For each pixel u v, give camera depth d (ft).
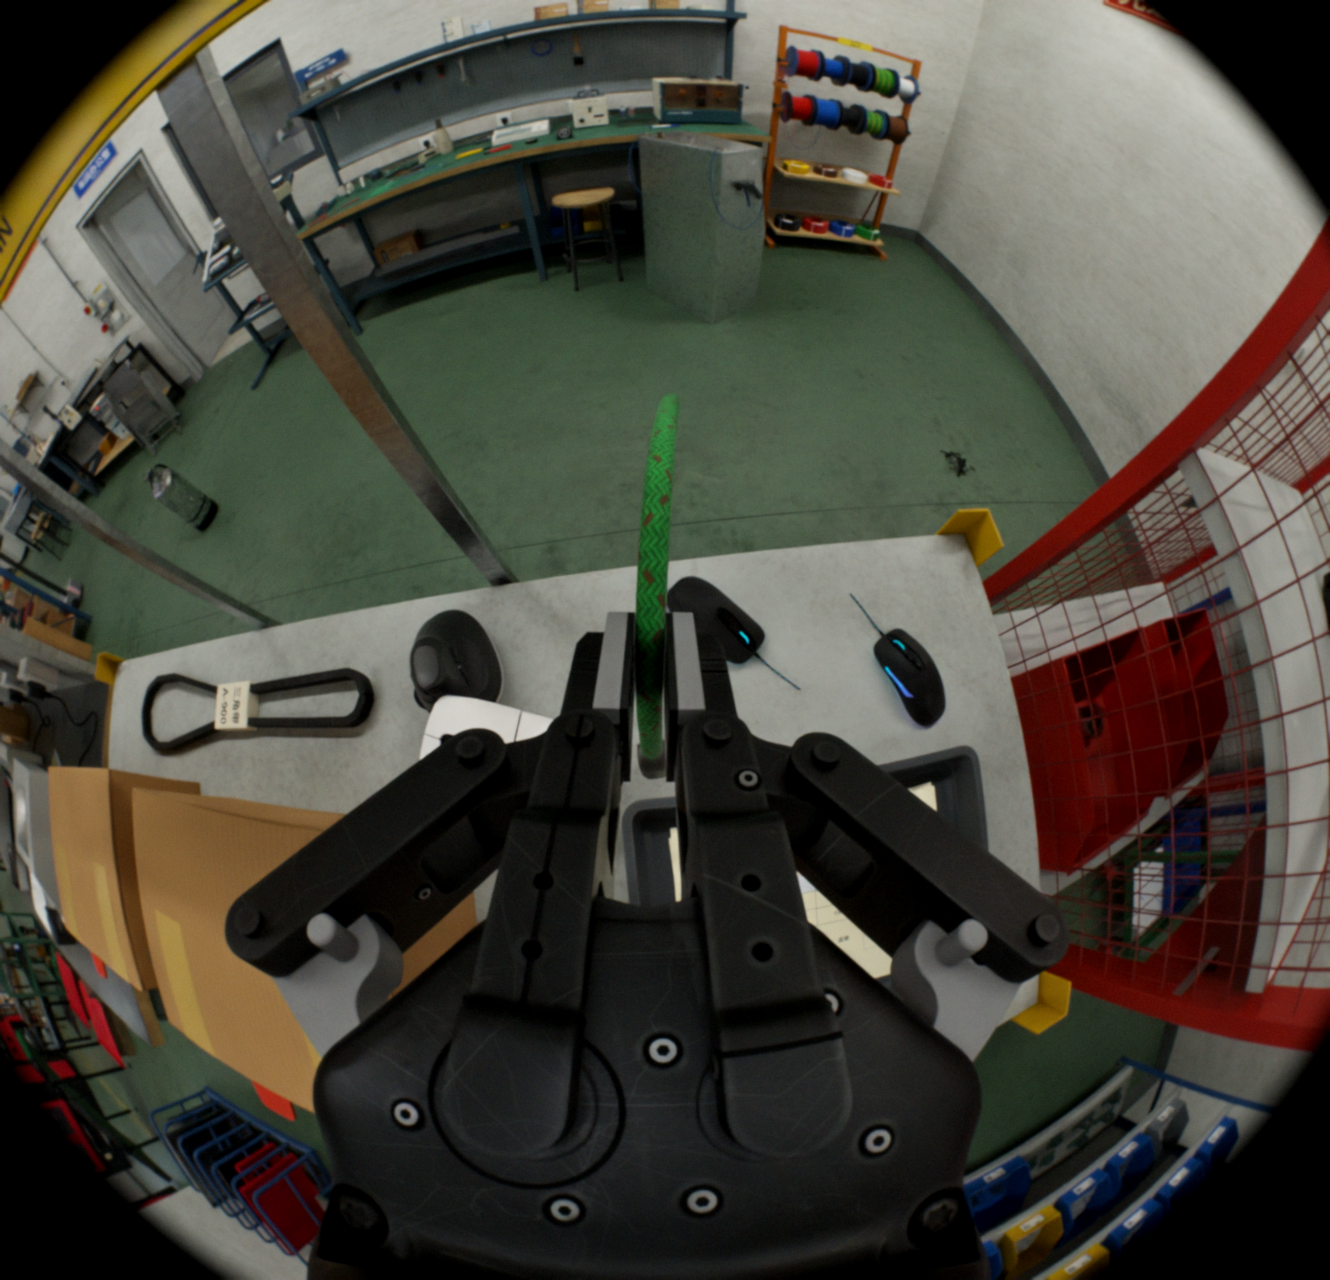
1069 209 3.062
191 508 4.638
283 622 4.490
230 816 0.604
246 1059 0.395
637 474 4.930
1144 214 1.783
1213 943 0.479
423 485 0.785
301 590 4.623
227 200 0.181
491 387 5.536
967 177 4.738
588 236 6.138
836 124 4.201
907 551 1.225
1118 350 3.603
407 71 2.787
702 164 3.564
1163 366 2.875
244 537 4.978
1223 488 0.572
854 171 5.221
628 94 4.291
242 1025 0.433
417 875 0.190
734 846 0.174
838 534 4.635
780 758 0.256
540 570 4.577
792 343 5.701
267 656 1.168
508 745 0.258
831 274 6.489
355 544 4.792
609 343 5.741
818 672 1.118
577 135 4.132
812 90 4.137
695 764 0.232
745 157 3.458
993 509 4.747
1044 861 1.637
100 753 1.078
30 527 6.392
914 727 1.061
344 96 2.716
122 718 1.084
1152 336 2.847
